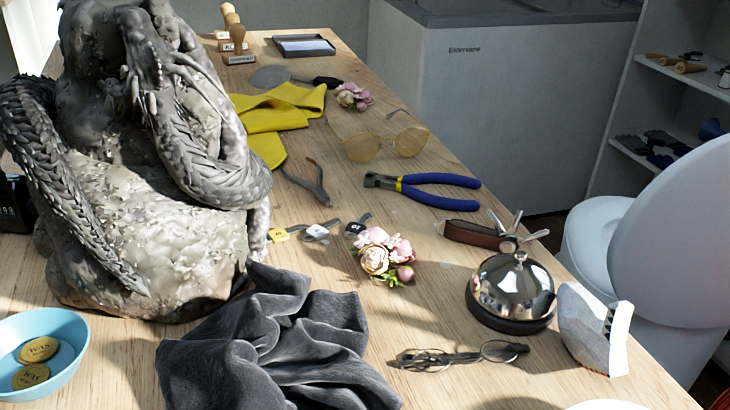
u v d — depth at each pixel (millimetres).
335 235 608
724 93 1614
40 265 541
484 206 675
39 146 400
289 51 1112
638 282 1064
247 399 381
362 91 921
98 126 428
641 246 1004
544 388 444
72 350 448
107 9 410
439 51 1764
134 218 430
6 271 531
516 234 627
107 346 459
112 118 427
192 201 461
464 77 1845
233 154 462
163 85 405
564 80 1984
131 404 412
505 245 587
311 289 531
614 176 2202
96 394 418
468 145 2000
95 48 414
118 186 430
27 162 400
